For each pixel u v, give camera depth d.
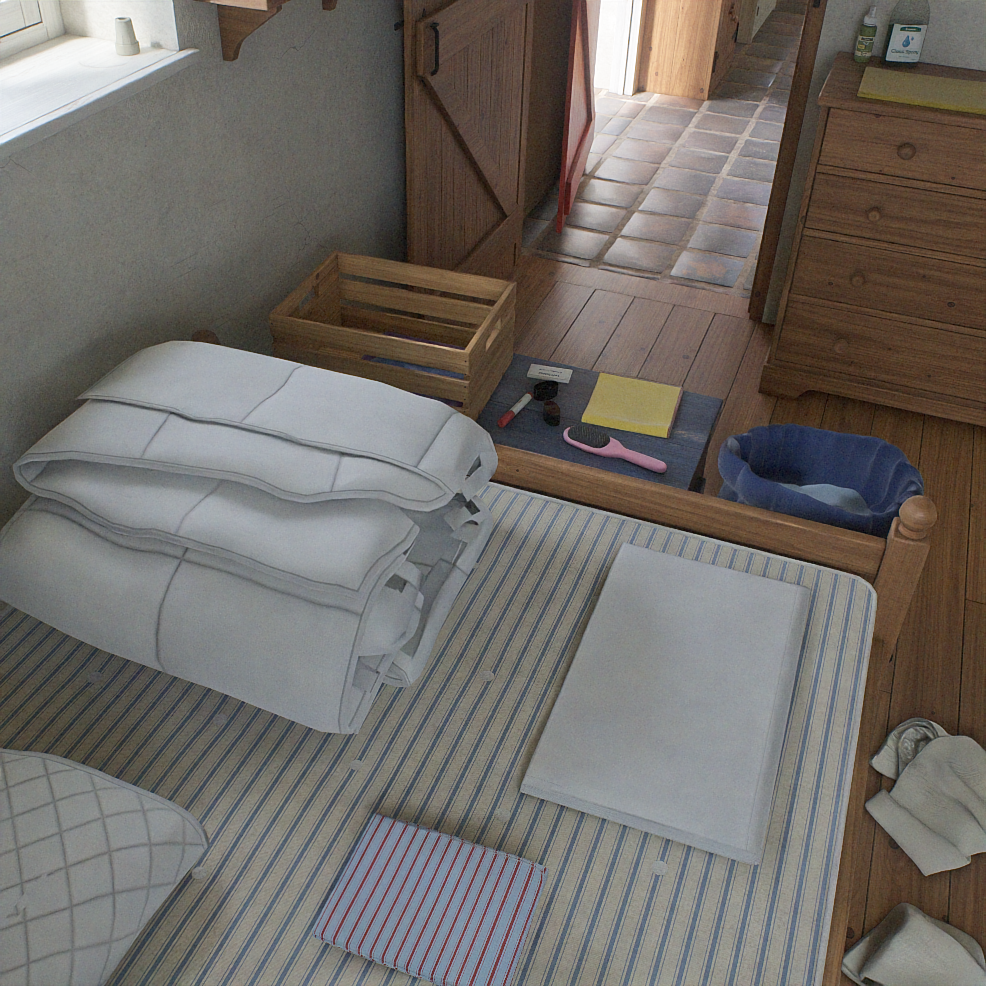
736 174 4.769
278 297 2.625
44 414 1.935
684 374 3.446
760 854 1.474
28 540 1.586
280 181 2.504
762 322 3.729
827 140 2.889
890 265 3.017
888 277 3.038
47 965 1.215
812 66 3.218
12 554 1.589
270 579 1.526
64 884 1.283
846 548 1.963
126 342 2.108
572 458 2.270
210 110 2.182
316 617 1.497
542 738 1.610
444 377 2.251
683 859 1.490
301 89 2.492
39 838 1.327
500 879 1.421
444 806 1.541
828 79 2.931
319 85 2.565
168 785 1.551
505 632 1.814
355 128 2.789
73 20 2.086
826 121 2.886
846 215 2.982
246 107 2.300
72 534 1.582
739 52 6.218
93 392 1.731
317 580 1.480
